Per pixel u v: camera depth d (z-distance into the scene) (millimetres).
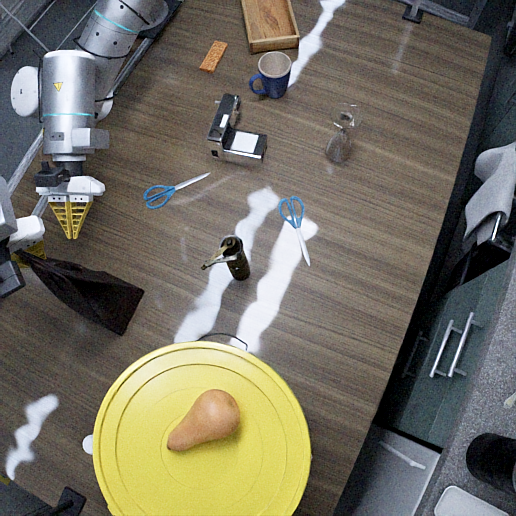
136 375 614
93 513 890
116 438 592
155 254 1062
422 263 1027
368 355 972
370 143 1125
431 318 1479
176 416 599
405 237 1047
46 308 1035
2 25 2007
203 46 1245
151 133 1163
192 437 551
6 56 2313
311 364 972
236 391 608
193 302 1024
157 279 1044
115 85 1195
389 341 979
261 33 1237
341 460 909
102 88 834
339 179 1098
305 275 1031
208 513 560
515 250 929
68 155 735
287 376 967
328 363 971
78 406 963
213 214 1086
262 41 1178
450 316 1275
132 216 1094
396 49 1216
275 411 598
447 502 766
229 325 1005
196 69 1220
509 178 1046
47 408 963
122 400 604
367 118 1148
